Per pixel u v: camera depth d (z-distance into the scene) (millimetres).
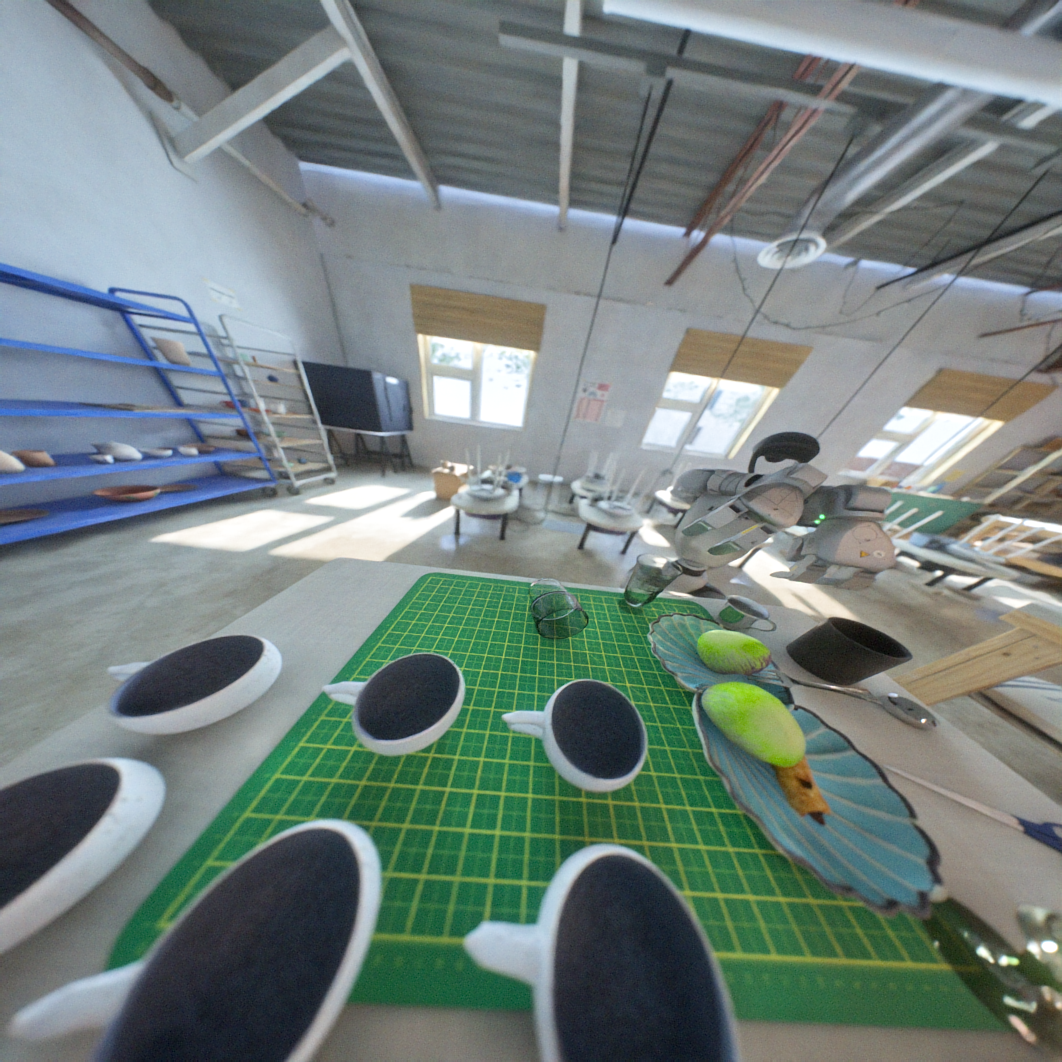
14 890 159
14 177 1313
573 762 252
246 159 2017
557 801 231
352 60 1721
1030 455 3917
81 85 1427
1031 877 227
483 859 196
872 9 820
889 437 3944
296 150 2398
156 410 1637
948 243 2456
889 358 3264
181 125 1784
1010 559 2953
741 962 170
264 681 260
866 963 176
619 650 400
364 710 249
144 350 1798
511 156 2191
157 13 1601
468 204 2669
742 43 1419
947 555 2384
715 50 1448
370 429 3254
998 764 315
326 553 1715
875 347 3203
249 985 141
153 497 1761
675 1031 139
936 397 3467
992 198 1987
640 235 2751
